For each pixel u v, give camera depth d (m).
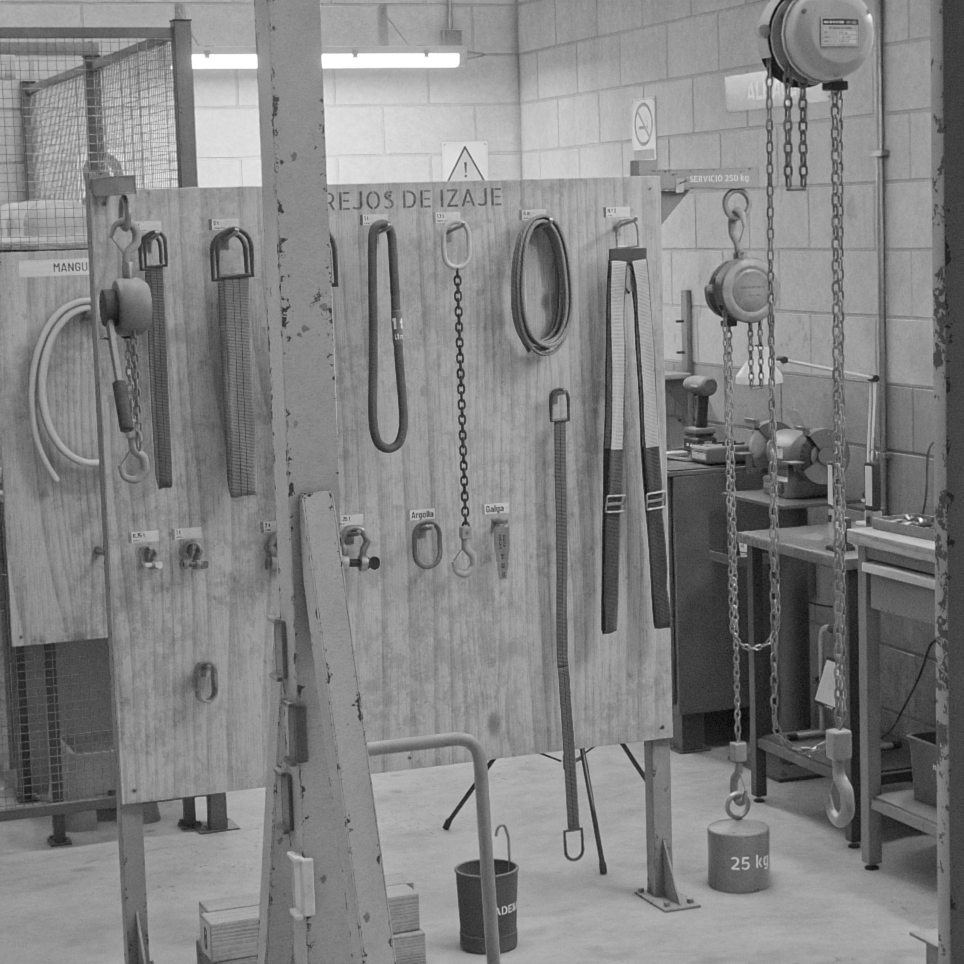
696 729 7.263
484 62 9.220
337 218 5.211
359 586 5.316
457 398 5.360
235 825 6.525
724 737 7.451
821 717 6.542
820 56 3.600
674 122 7.964
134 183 4.768
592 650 5.550
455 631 5.415
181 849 6.312
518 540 5.451
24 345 6.131
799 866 5.957
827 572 7.168
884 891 5.715
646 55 8.138
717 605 7.225
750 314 5.586
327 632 3.335
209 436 5.151
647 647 5.604
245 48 8.391
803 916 5.534
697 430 7.587
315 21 3.324
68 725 6.992
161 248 5.030
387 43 9.060
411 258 5.285
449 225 5.241
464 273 5.336
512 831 6.388
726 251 7.667
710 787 6.807
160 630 5.154
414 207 5.276
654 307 5.522
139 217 5.046
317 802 3.441
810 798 6.642
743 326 7.585
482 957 5.303
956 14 2.058
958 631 2.122
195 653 5.188
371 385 5.207
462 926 5.350
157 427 5.021
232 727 5.237
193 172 6.273
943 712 2.134
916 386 6.603
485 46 9.215
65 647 6.965
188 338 5.112
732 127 7.558
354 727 3.316
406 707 5.388
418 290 5.299
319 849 3.450
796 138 7.158
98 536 6.254
